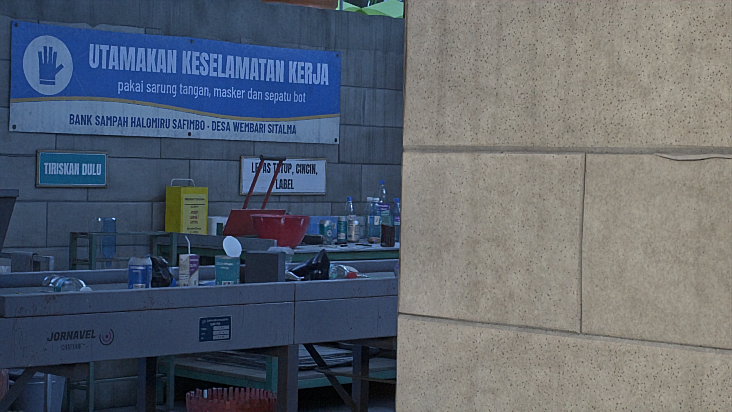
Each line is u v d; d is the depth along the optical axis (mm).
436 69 1999
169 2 7764
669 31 1757
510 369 1914
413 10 2026
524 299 1901
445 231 1989
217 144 8016
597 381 1825
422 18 2015
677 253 1752
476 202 1954
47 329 3968
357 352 5742
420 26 2018
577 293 1846
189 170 7895
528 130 1896
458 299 1974
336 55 8592
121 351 4137
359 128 8748
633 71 1791
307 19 8435
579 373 1843
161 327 4230
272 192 8282
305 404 7879
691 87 1737
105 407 7566
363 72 8759
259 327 4483
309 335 4626
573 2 1849
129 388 7666
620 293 1805
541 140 1882
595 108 1828
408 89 2033
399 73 8967
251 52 8144
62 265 7362
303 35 8419
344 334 4730
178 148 7836
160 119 7736
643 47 1781
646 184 1781
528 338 1896
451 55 1981
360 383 5733
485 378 1941
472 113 1957
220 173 8037
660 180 1768
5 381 6641
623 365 1800
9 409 7177
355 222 8087
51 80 7272
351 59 8688
